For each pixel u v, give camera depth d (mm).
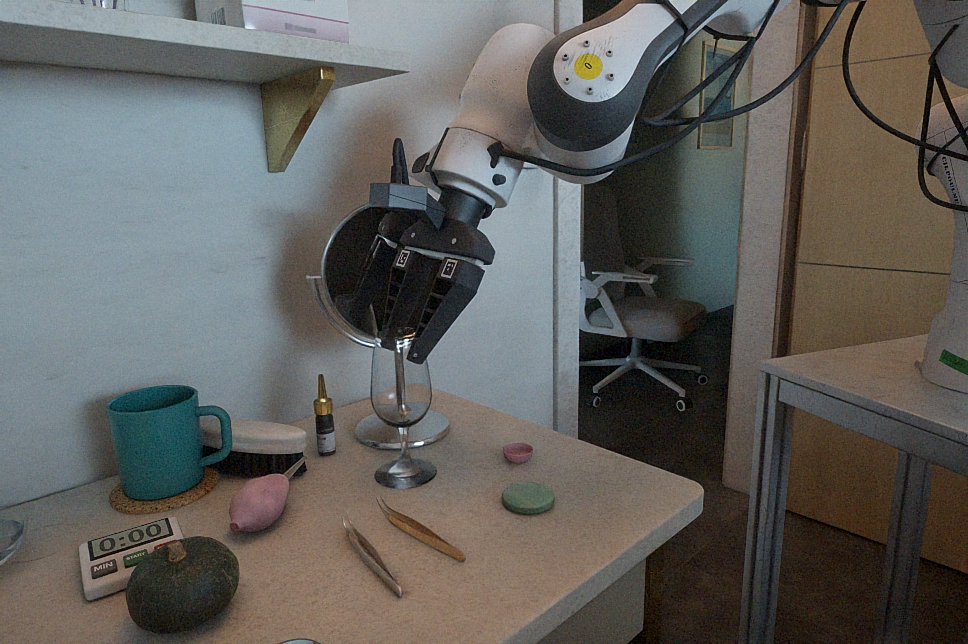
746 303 1972
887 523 1755
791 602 1552
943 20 698
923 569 1668
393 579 467
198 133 687
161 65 602
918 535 1141
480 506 584
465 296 583
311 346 822
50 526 567
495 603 451
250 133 727
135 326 671
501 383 1092
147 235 666
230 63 600
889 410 774
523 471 652
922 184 850
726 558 1735
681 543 1810
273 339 783
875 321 1693
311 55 591
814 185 1748
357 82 734
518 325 1101
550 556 505
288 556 513
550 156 604
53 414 630
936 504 1659
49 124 594
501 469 658
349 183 827
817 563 1704
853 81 1638
